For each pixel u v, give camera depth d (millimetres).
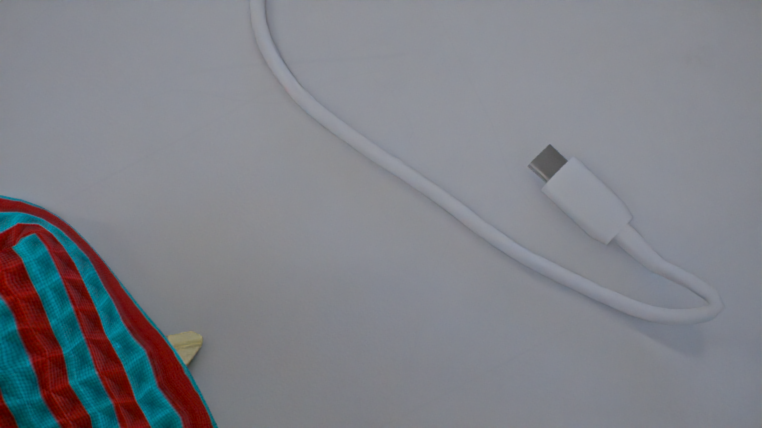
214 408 485
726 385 504
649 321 507
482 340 499
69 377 456
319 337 494
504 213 510
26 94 502
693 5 534
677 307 509
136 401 468
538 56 524
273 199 502
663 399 501
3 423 445
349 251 501
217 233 498
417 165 510
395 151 511
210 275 494
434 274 502
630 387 501
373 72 516
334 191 505
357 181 507
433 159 511
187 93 507
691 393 502
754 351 508
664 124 523
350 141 506
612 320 505
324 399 489
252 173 504
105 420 460
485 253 506
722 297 511
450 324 499
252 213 501
